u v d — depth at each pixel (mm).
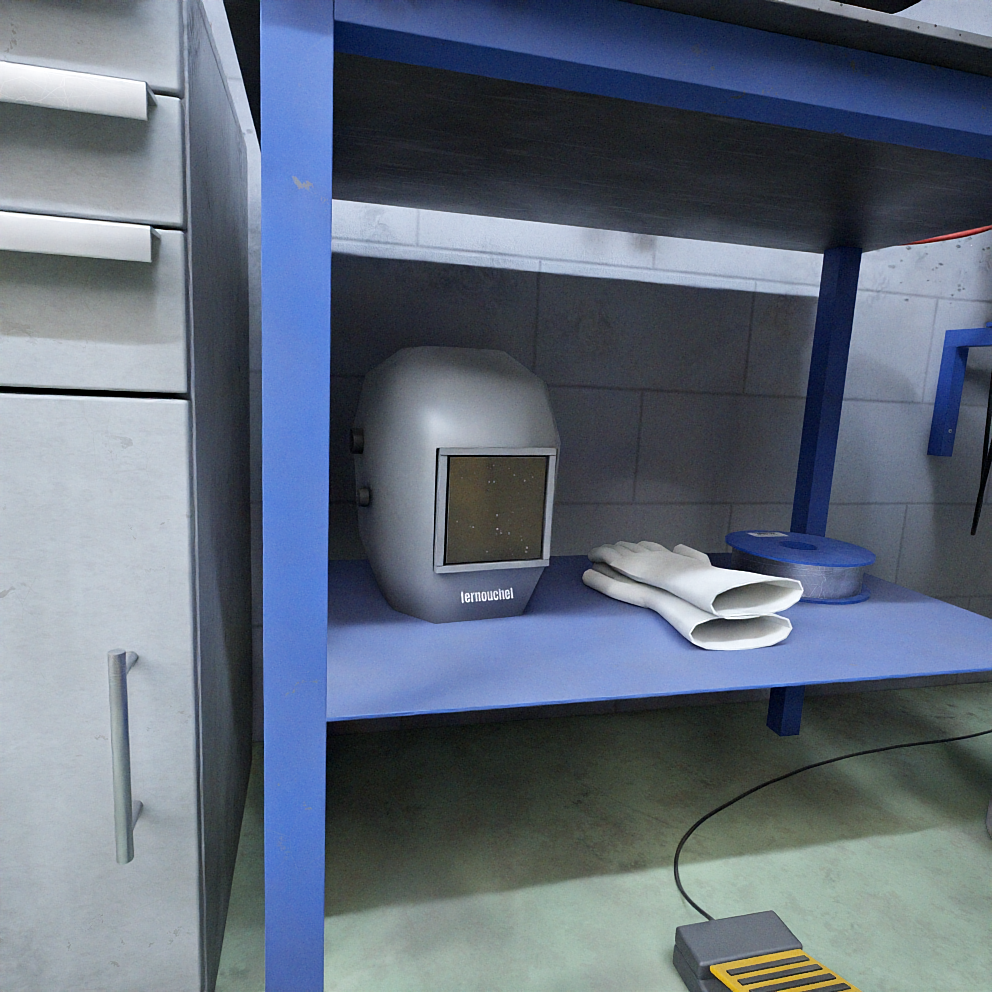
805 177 749
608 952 732
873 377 1287
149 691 539
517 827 930
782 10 425
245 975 683
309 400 417
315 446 422
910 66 480
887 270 1255
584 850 891
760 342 1215
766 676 656
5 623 505
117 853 511
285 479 421
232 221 759
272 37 379
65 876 547
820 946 754
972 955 752
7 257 467
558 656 679
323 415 420
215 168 629
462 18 402
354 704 560
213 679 639
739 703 1333
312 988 484
